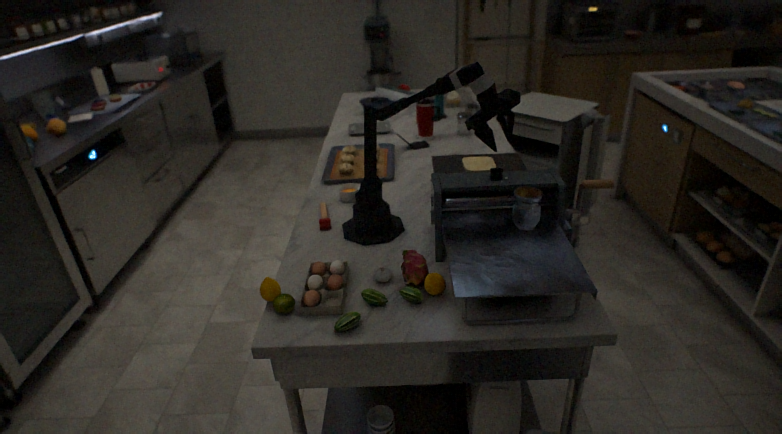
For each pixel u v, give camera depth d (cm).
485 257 129.8
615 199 368.5
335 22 467.7
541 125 272.8
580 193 150.1
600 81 438.7
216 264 314.9
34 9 328.7
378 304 131.3
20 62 314.7
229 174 443.4
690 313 254.5
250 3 458.9
